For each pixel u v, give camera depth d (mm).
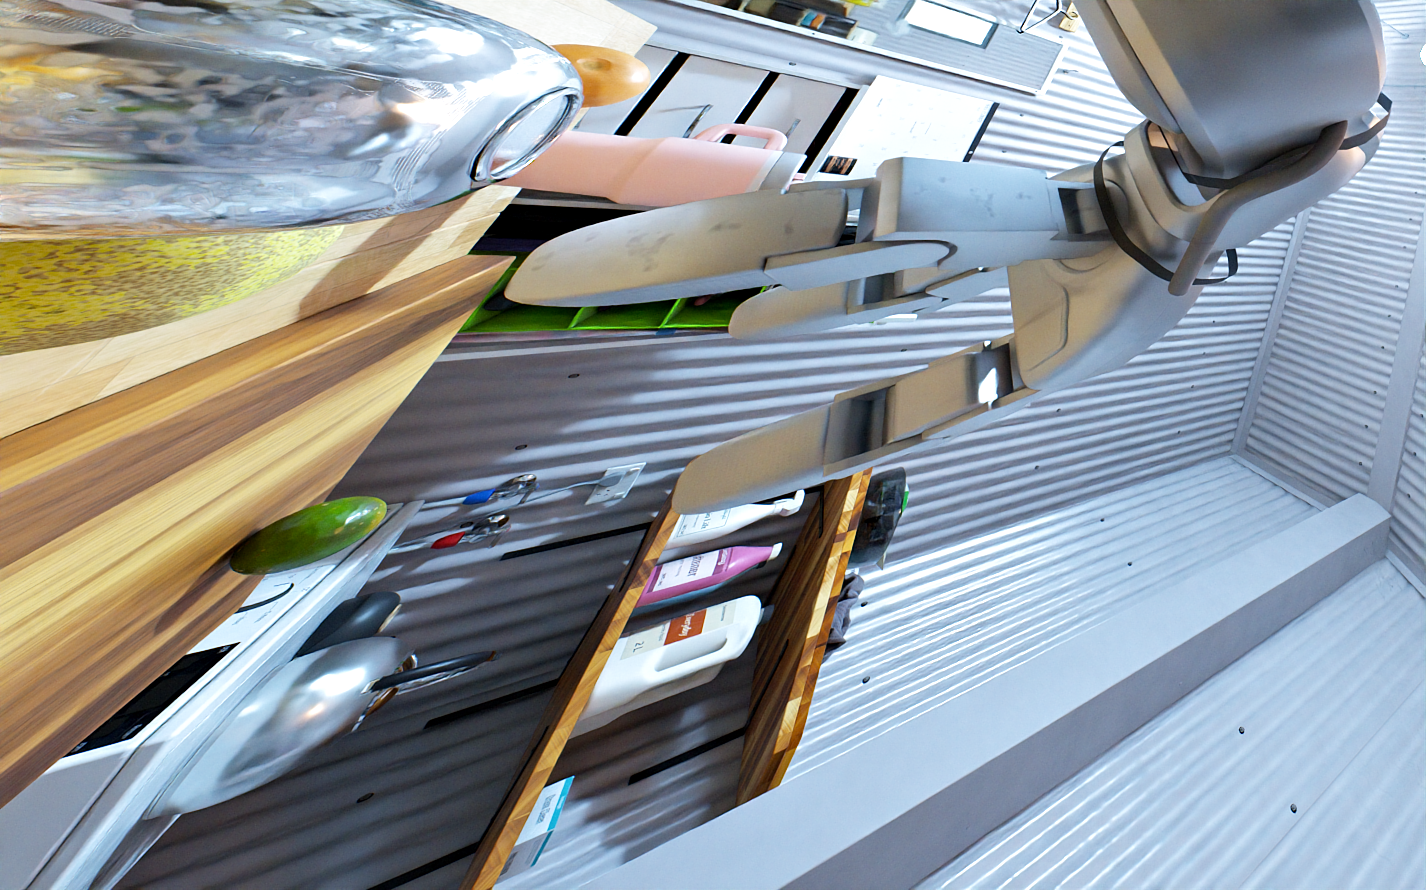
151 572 282
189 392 248
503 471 1264
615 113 1093
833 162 1582
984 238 108
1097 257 137
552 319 1101
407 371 418
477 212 442
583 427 1343
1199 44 75
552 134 188
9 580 208
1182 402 2708
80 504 217
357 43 134
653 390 1436
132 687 329
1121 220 139
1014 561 1914
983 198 112
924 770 1111
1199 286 148
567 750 1160
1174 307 142
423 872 944
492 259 465
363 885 927
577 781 1106
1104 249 137
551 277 79
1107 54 89
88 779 642
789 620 1362
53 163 107
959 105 1978
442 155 146
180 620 334
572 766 1134
